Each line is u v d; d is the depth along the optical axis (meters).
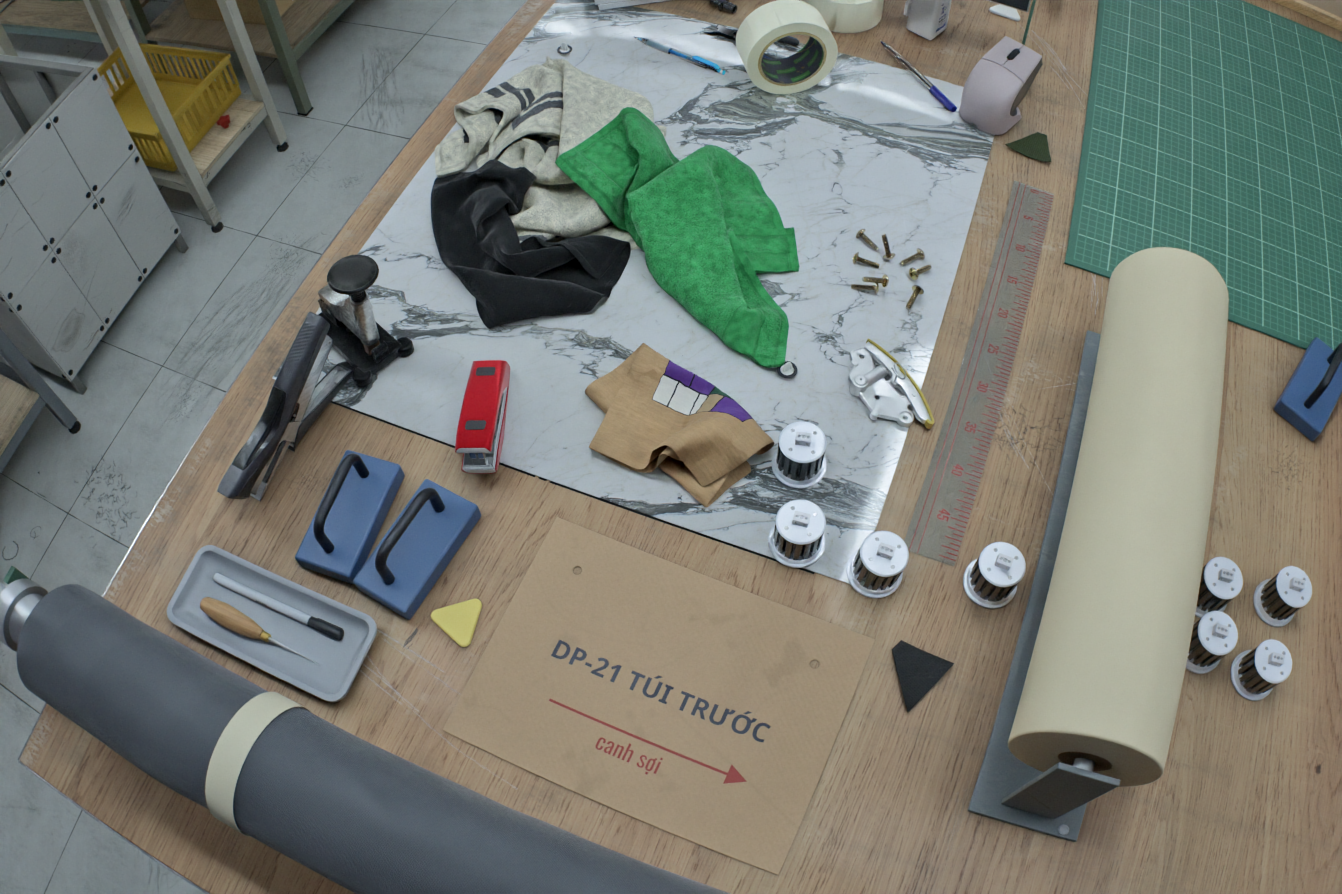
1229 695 0.806
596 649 0.848
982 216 1.093
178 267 2.198
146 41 2.392
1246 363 0.990
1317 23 1.344
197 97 2.098
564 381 0.986
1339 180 1.141
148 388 2.022
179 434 1.960
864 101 1.190
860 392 0.963
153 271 2.196
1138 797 0.765
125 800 0.770
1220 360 0.787
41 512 1.867
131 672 0.621
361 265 0.900
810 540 0.849
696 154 1.061
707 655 0.844
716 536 0.900
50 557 1.813
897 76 1.216
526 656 0.845
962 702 0.818
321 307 1.008
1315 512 0.896
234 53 2.625
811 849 0.759
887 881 0.743
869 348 0.989
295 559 0.894
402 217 1.103
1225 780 0.766
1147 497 0.703
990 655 0.838
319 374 0.940
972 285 1.043
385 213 1.110
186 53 2.178
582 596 0.873
